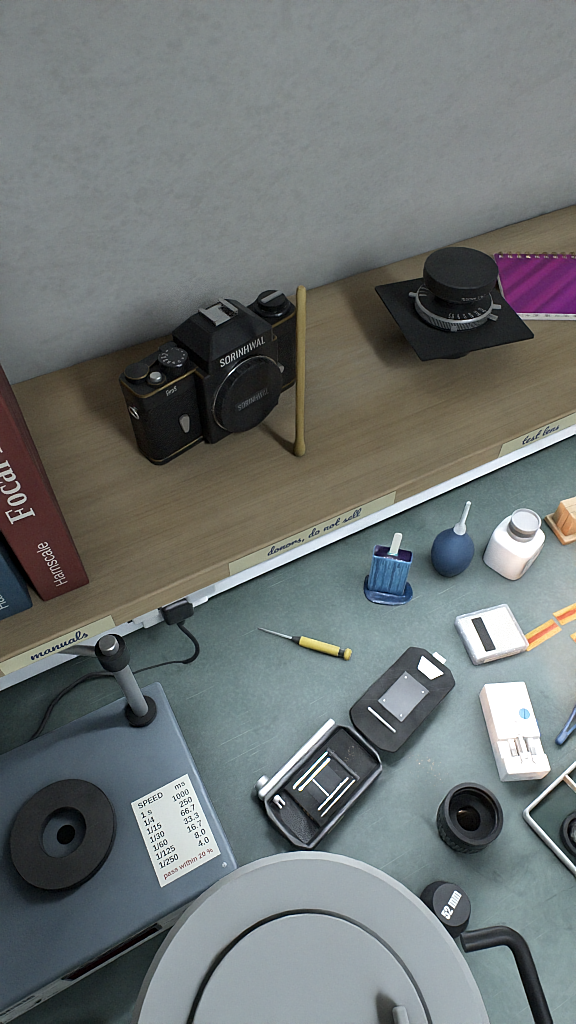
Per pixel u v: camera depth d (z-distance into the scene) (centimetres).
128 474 47.4
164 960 37.0
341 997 35.5
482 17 50.4
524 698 79.3
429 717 81.2
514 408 51.3
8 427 30.5
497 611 88.4
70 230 47.1
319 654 86.4
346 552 96.0
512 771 74.1
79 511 45.4
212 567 42.7
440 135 56.2
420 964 36.8
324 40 46.1
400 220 60.7
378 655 86.2
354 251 60.8
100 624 41.0
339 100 49.7
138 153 45.6
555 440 98.5
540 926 67.9
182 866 63.8
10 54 38.3
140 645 87.3
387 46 48.5
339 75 48.4
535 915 68.5
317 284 61.5
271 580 93.2
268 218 54.0
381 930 37.8
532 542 88.7
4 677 74.6
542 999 36.7
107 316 53.5
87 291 51.1
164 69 42.6
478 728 80.3
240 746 79.2
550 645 86.9
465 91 54.3
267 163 50.6
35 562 38.0
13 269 47.2
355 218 58.2
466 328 51.5
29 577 38.8
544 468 105.6
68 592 41.5
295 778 74.6
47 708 82.2
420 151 56.4
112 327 54.4
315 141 51.2
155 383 42.7
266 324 44.8
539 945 66.9
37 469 33.6
